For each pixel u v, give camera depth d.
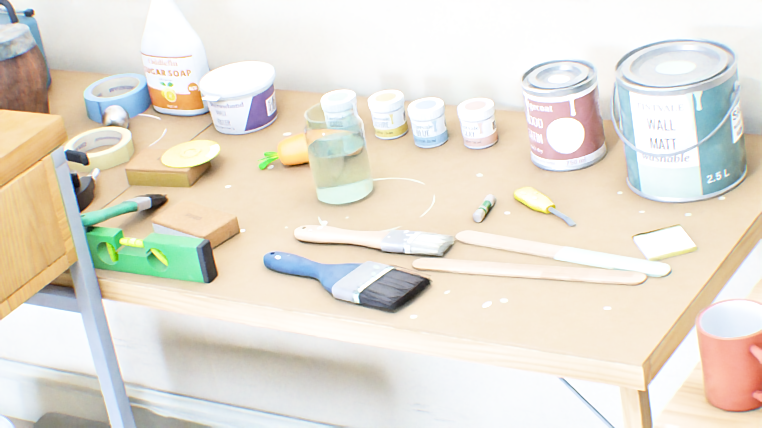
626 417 2.254
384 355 3.216
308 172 2.749
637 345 2.212
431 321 2.335
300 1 2.959
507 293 2.363
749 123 2.655
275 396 3.398
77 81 3.197
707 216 2.449
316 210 2.642
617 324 2.259
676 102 2.428
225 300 2.473
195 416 3.509
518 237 2.482
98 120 3.027
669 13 2.639
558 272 2.377
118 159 2.875
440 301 2.373
